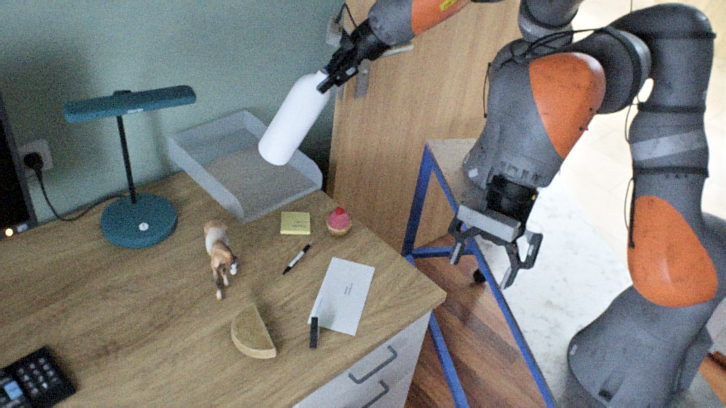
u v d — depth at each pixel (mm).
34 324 1310
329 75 1264
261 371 1284
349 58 1247
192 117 1717
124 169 1655
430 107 2164
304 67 1911
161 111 1635
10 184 1225
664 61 1124
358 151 2055
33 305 1347
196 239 1557
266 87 1847
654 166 1154
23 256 1450
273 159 1397
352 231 1645
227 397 1230
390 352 1529
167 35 1525
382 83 1935
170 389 1229
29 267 1427
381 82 1929
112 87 1499
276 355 1318
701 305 1221
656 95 1146
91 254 1479
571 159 3389
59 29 1337
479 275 2550
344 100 1872
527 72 909
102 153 1581
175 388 1232
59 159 1507
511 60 974
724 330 2359
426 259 2660
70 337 1295
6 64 1302
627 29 1159
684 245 1105
